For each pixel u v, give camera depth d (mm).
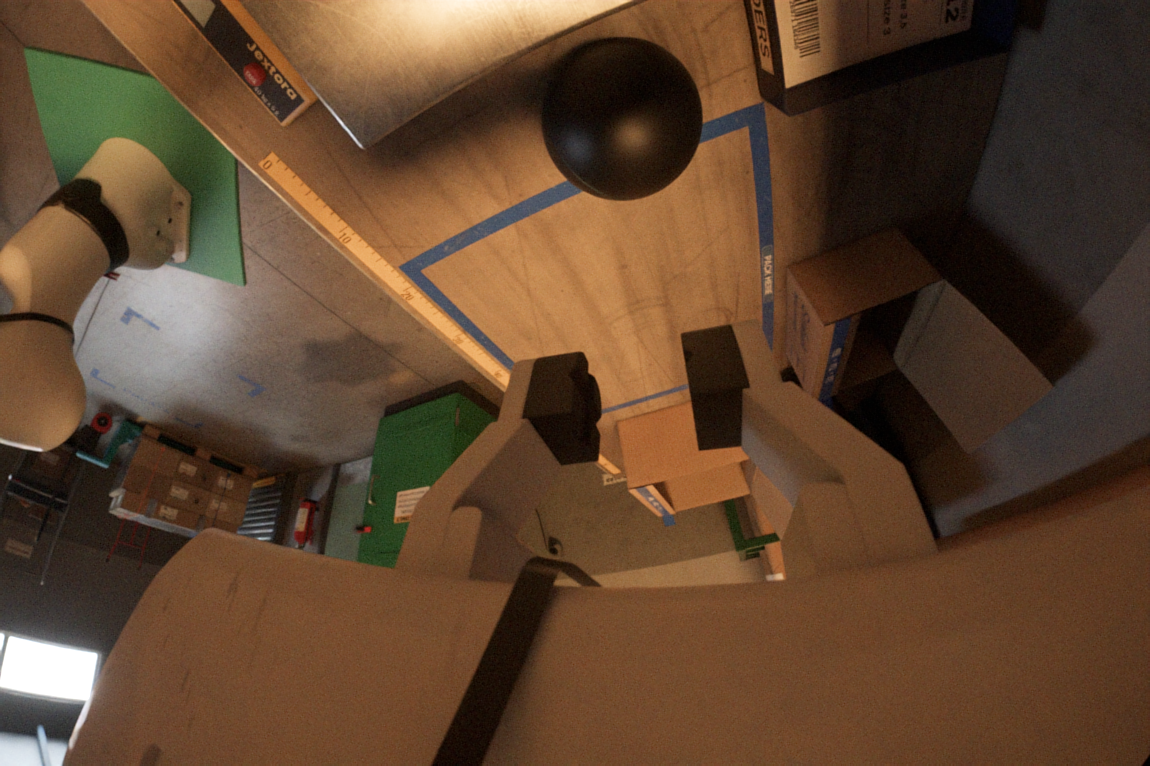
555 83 214
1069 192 202
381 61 200
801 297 417
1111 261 176
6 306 1188
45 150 732
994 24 171
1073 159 185
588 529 1942
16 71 497
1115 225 163
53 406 210
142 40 167
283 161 278
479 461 61
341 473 3091
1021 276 297
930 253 423
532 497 71
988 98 242
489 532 53
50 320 223
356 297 1590
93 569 2587
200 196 408
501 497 64
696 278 444
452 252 385
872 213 370
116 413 2256
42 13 429
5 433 172
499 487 63
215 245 475
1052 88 176
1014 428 355
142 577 3082
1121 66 105
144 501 2194
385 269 392
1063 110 175
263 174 284
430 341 1885
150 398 2108
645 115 196
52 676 1675
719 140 304
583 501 2043
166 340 1650
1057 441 278
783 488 56
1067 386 257
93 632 2285
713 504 1735
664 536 1755
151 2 150
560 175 327
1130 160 130
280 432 2617
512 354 538
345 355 1915
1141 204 132
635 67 188
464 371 2123
